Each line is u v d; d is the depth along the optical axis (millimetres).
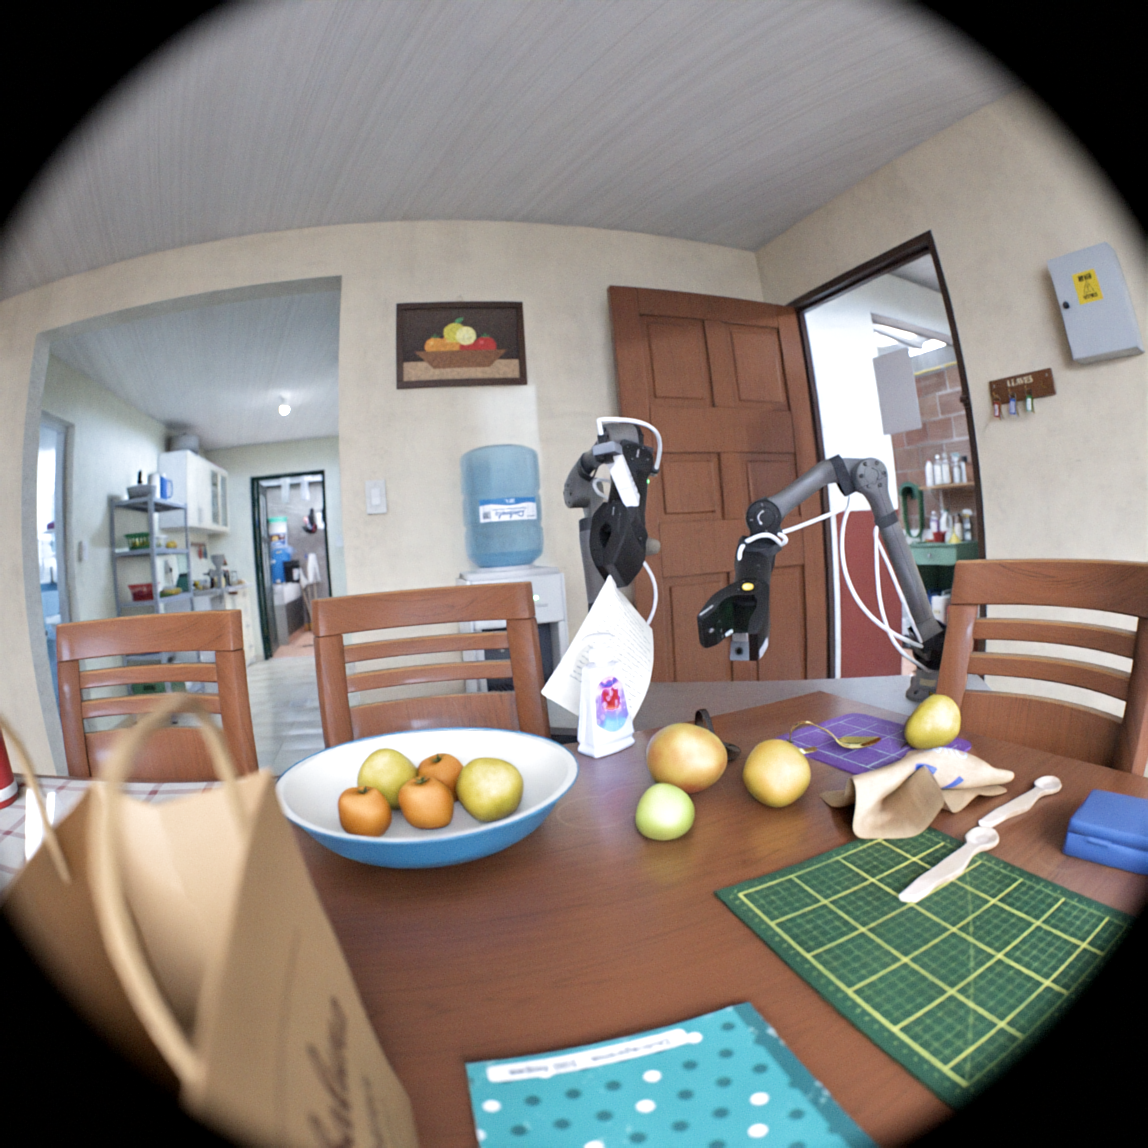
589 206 2154
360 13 897
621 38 1128
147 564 4045
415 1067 242
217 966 90
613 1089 220
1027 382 1329
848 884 395
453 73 1237
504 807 570
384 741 701
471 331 2199
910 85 1133
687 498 2259
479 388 2231
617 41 1142
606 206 2159
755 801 594
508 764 595
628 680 932
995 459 1526
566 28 1081
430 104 1374
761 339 2339
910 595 1015
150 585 3500
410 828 570
